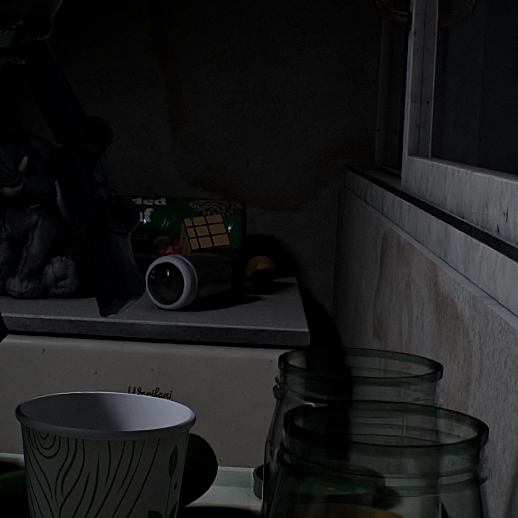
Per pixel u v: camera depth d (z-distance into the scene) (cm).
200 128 215.4
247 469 90.0
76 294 179.2
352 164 216.2
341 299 197.5
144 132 215.5
